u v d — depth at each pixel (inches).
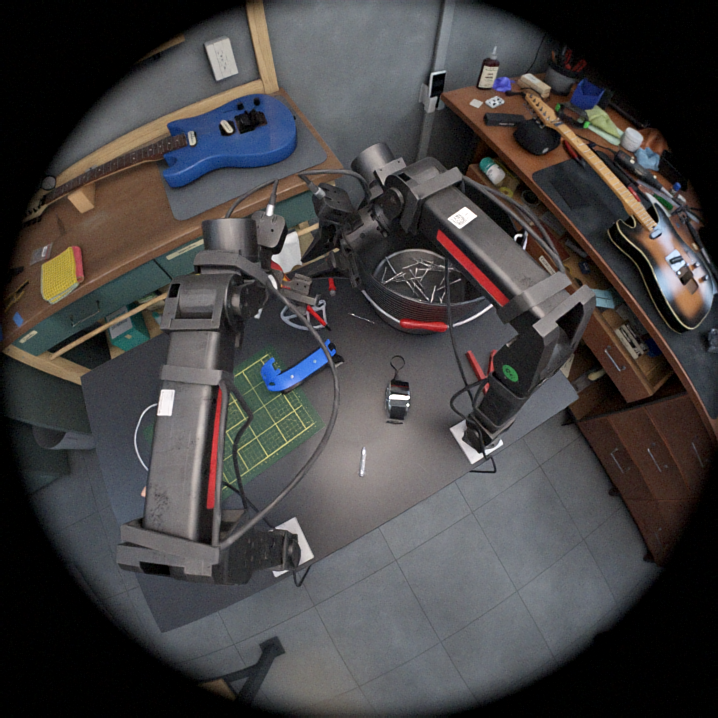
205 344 11.14
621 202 40.27
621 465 48.72
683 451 36.04
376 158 16.63
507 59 51.76
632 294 35.36
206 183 33.89
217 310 11.31
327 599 50.14
